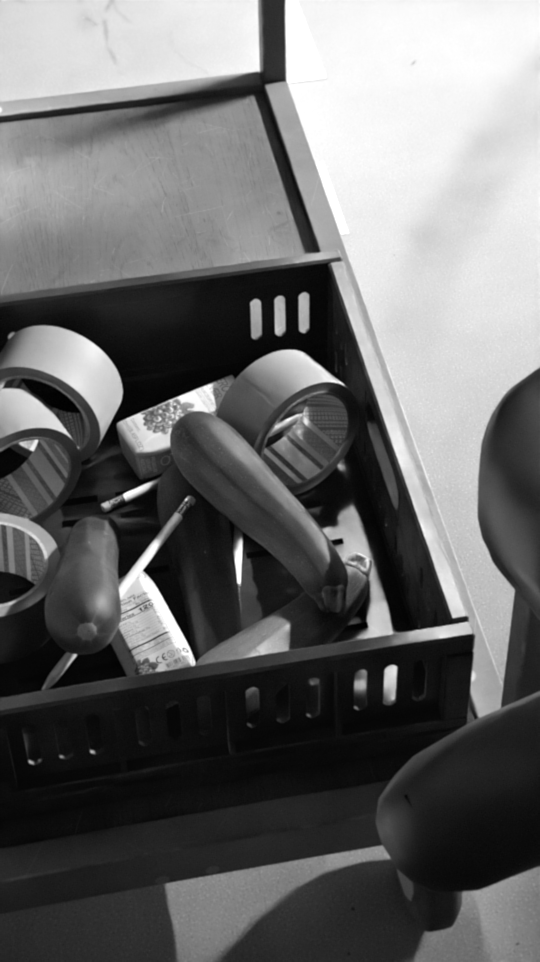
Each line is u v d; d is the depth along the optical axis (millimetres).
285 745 1099
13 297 1300
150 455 1286
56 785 1083
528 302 1792
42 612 1170
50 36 2191
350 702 1095
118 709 1042
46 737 1062
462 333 1760
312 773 1128
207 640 1151
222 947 1273
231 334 1357
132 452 1287
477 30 2172
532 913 1287
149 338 1345
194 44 2170
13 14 2230
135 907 1299
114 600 1094
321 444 1298
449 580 1085
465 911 1289
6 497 1284
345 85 2094
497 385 1702
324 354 1390
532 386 357
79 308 1311
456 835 346
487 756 353
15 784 1075
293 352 1266
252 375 1245
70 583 1093
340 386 1249
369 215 1908
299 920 1287
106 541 1173
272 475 1196
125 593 1172
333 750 1111
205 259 1521
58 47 2172
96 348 1286
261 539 1177
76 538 1173
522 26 2174
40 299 1299
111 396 1291
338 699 1075
